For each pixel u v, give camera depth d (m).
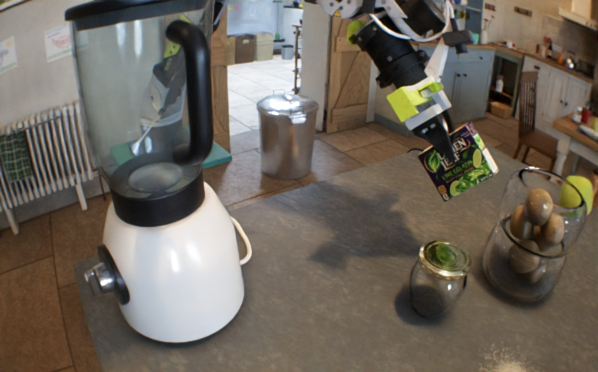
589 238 0.584
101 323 0.412
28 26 1.539
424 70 0.437
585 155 1.749
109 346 0.384
